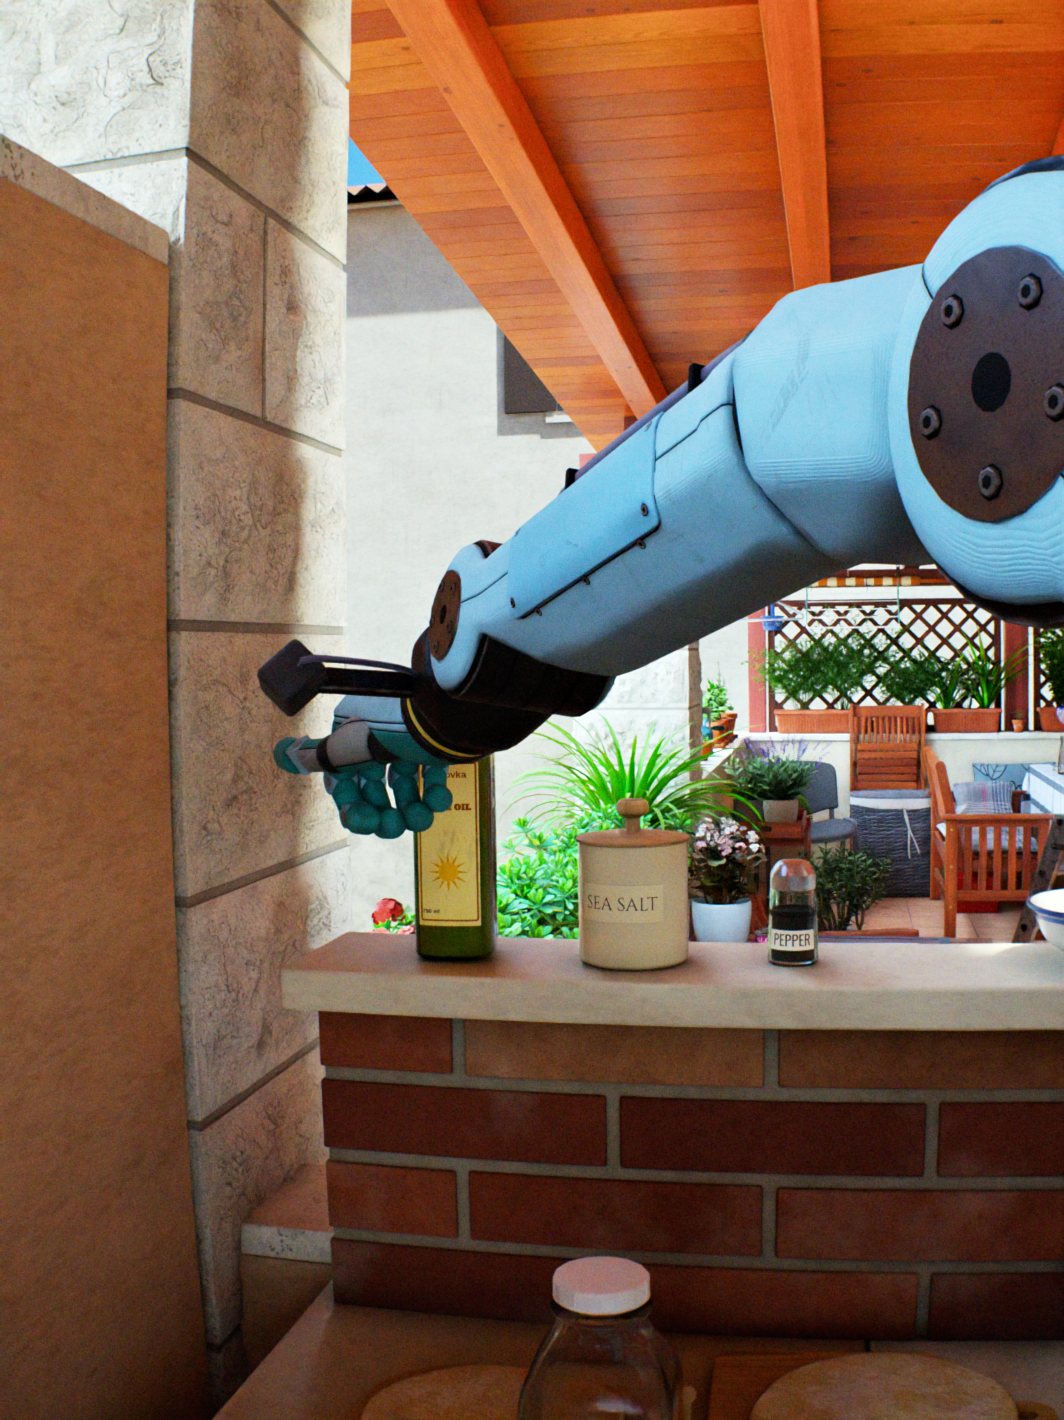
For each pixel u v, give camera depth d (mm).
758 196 3438
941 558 321
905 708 8668
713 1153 1134
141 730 1207
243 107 1351
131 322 1182
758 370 399
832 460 368
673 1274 1142
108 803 1146
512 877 3347
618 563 498
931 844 8103
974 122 2967
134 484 1194
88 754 1115
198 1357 1252
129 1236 1142
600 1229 1154
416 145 3148
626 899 1122
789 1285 1124
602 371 5034
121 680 1172
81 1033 1087
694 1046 1135
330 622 1644
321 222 1594
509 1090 1169
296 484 1522
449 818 1160
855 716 8731
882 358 349
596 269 3786
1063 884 8179
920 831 8183
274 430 1491
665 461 459
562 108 2965
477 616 611
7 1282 951
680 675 5483
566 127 3059
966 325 302
